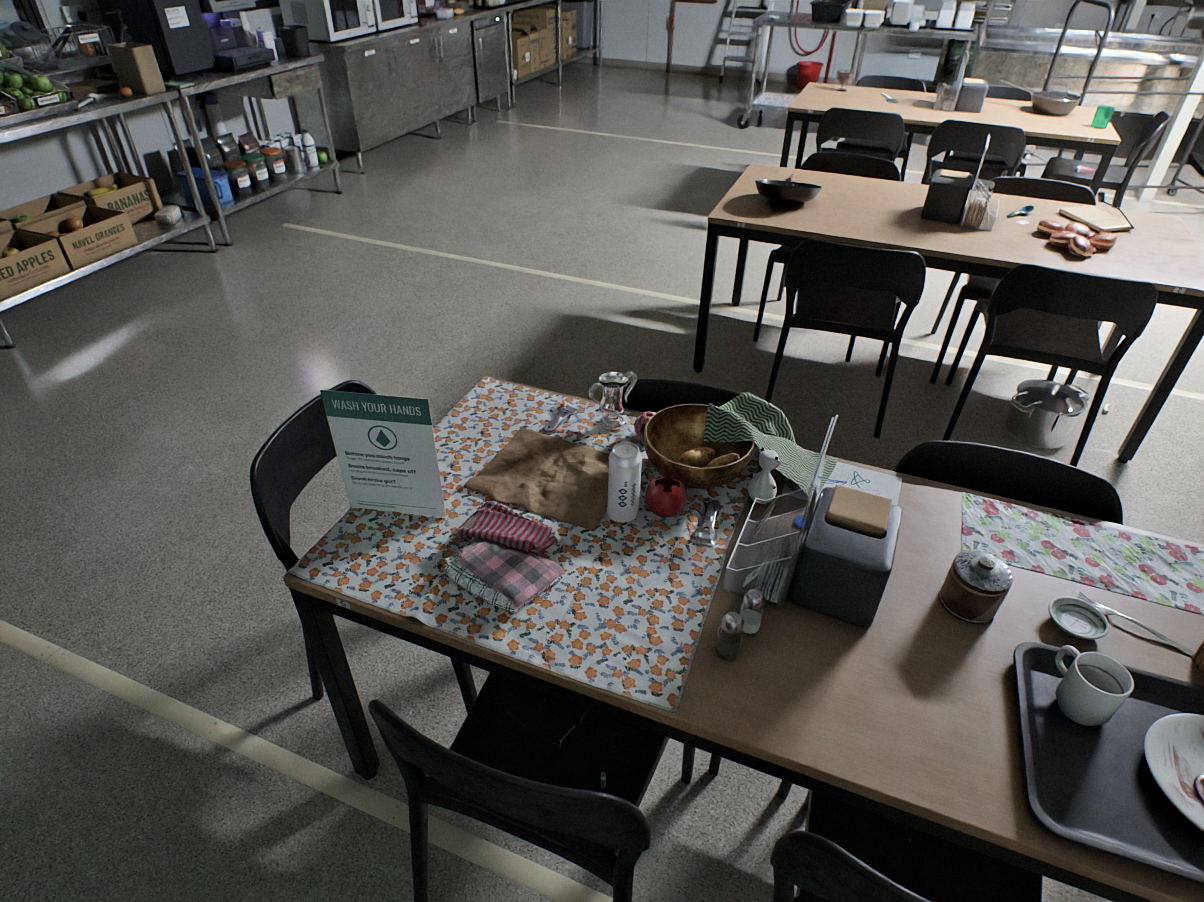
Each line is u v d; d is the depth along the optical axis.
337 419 1.418
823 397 3.267
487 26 6.683
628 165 5.973
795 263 2.745
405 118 5.937
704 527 1.505
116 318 3.786
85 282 4.121
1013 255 2.694
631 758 1.420
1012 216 3.020
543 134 6.695
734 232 2.982
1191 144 5.289
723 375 3.406
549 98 7.840
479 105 7.555
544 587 1.352
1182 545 1.499
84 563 2.424
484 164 5.952
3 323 3.474
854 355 3.566
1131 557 1.470
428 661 2.132
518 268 4.332
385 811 1.784
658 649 1.280
